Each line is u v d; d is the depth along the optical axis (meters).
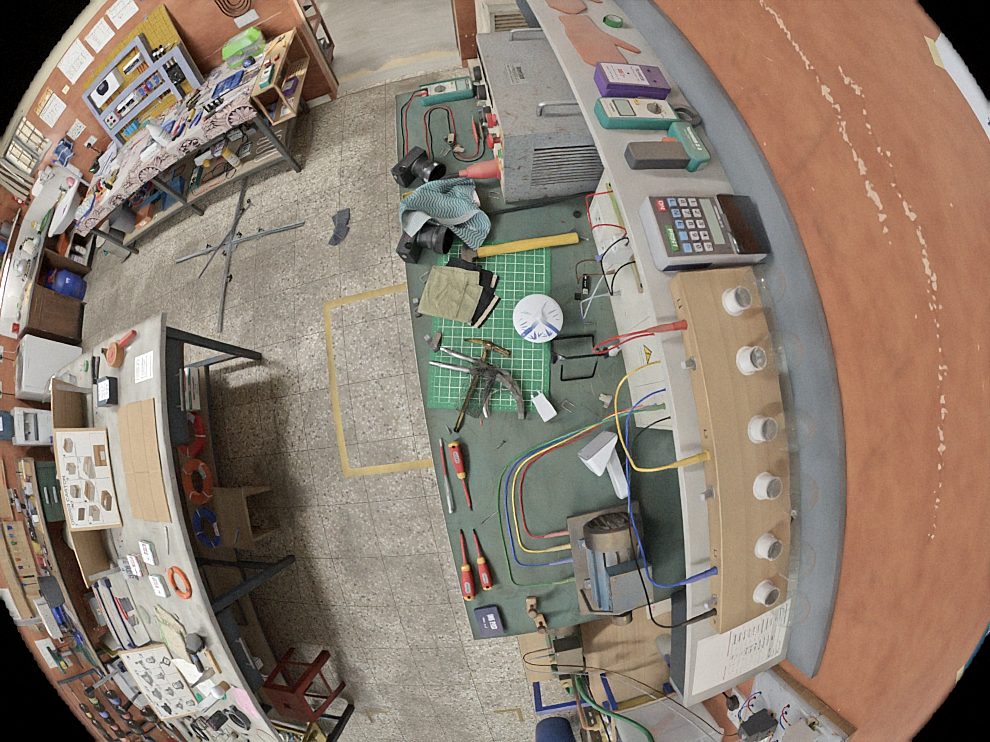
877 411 0.320
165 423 0.965
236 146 1.766
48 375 1.315
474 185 0.994
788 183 0.414
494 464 0.918
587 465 0.875
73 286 1.706
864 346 0.338
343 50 2.115
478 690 1.576
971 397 0.147
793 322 0.469
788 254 0.446
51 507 1.031
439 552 1.688
